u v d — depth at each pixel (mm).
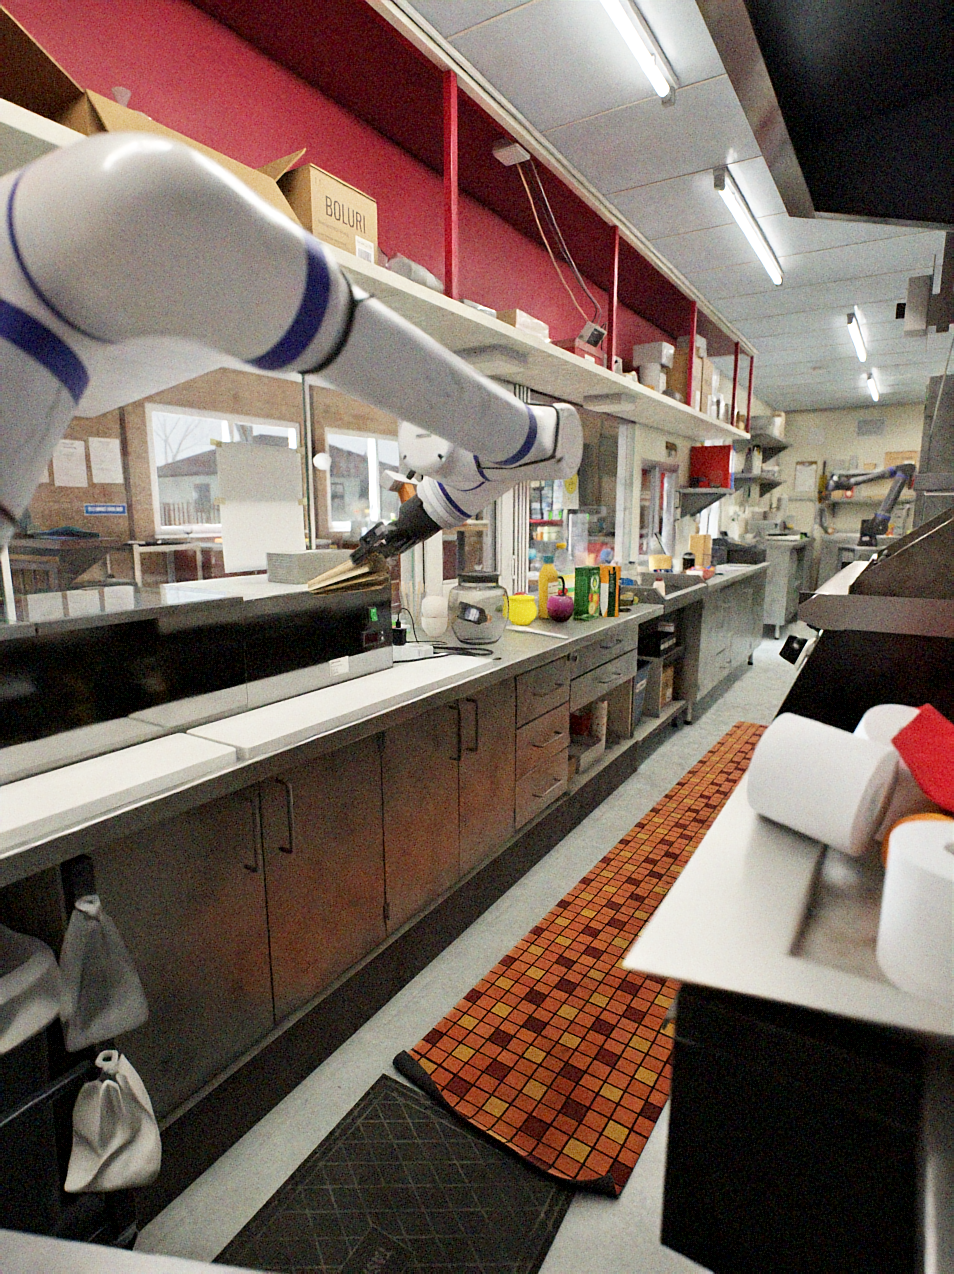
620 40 1655
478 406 750
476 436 787
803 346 4794
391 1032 1566
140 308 443
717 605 3907
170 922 1141
